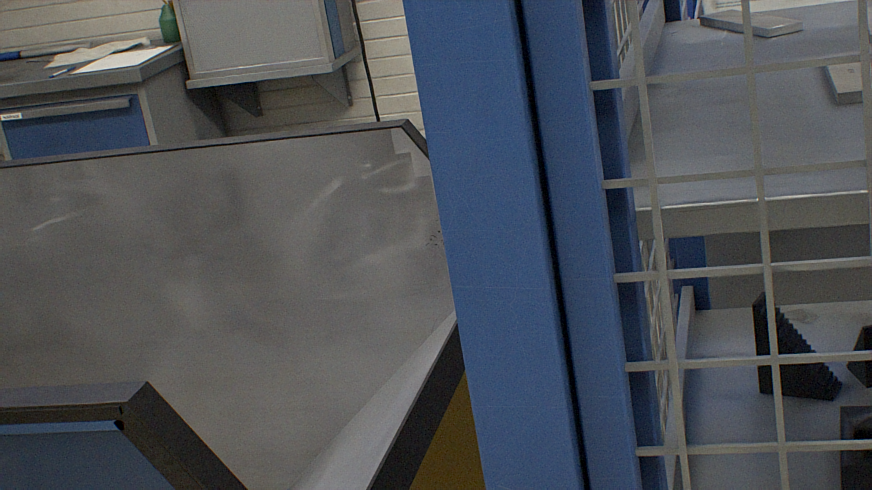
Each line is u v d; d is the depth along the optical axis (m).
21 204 1.866
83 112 3.623
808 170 0.572
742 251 1.378
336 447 1.772
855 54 0.550
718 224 0.675
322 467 1.739
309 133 1.727
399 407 1.507
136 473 0.991
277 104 4.054
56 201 1.851
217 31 3.698
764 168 0.577
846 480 0.940
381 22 3.880
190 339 1.885
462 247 0.597
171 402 1.933
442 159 0.583
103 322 1.909
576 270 0.602
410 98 3.947
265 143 1.742
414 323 1.791
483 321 0.608
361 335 1.817
